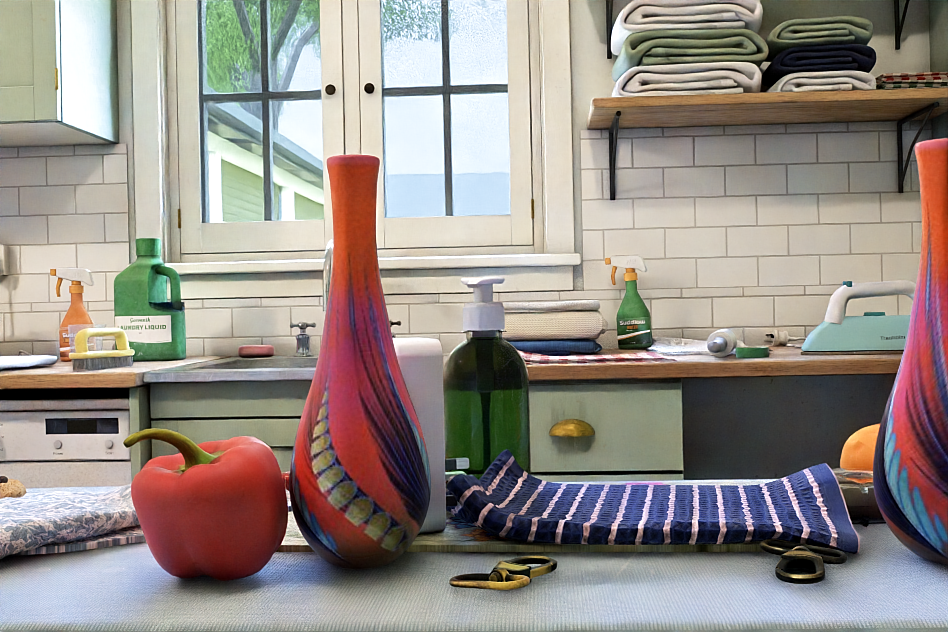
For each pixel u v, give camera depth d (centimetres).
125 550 62.0
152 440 203.9
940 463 52.1
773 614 46.8
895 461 53.9
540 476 195.6
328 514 53.7
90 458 204.0
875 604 47.8
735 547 58.2
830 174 251.9
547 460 195.5
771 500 65.2
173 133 265.2
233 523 52.2
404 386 56.7
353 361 55.0
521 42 259.4
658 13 230.3
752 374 191.2
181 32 264.4
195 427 203.4
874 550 58.0
